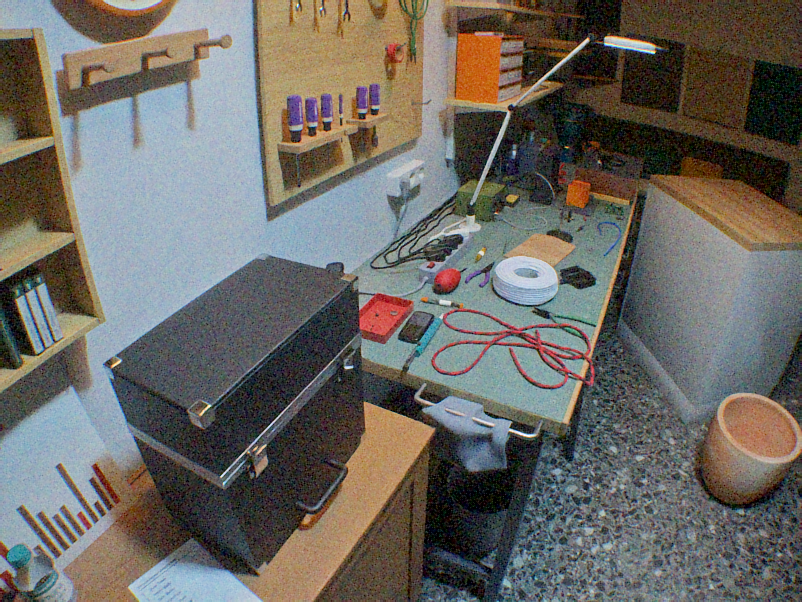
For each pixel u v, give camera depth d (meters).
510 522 1.208
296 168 1.095
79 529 0.698
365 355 1.126
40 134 0.542
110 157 0.700
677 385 2.209
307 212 1.226
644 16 3.482
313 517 0.820
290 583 0.706
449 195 2.024
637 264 2.503
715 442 1.681
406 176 1.562
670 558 1.559
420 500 1.098
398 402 1.908
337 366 0.803
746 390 2.121
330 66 1.093
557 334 1.201
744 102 3.408
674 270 2.189
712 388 2.046
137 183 0.765
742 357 1.984
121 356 0.611
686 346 2.132
